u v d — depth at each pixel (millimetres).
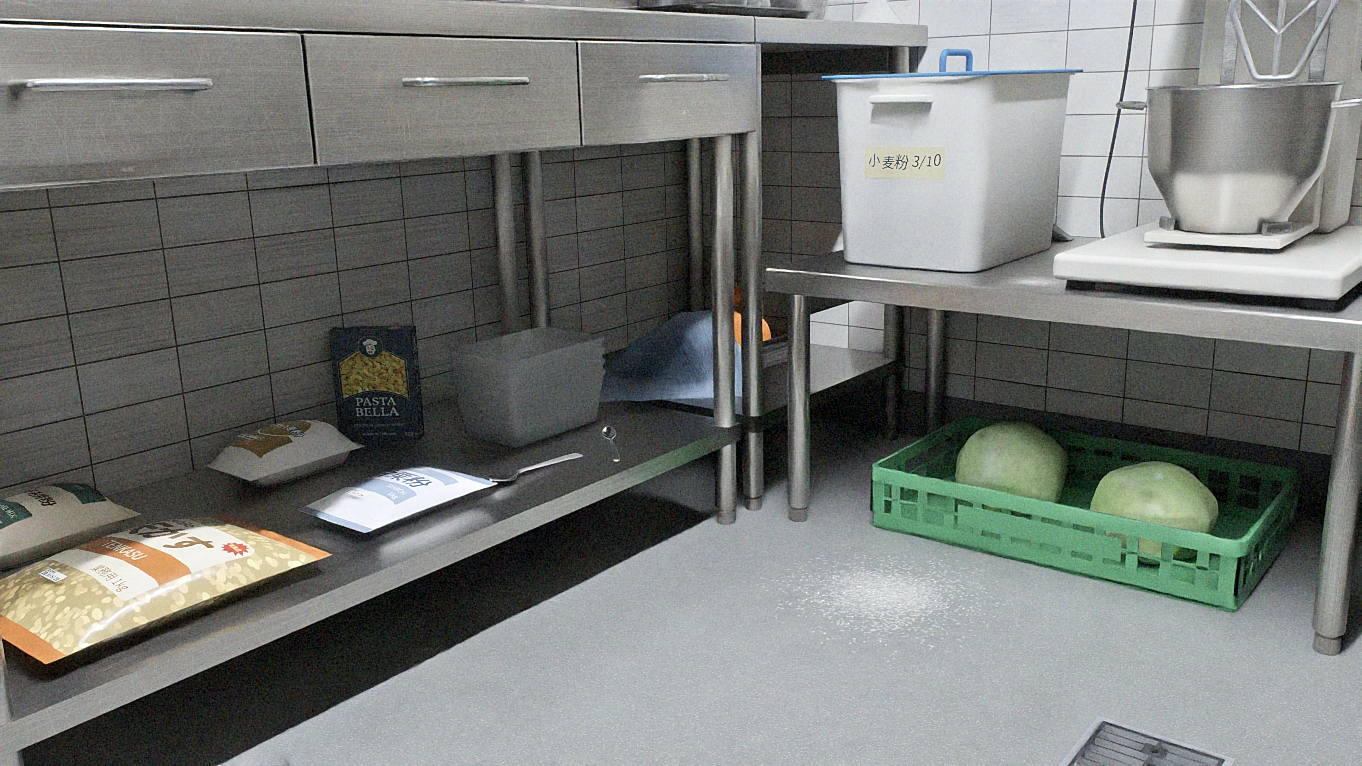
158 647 1232
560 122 1510
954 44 2260
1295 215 1731
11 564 1442
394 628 1659
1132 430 2202
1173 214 1671
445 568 1862
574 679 1503
